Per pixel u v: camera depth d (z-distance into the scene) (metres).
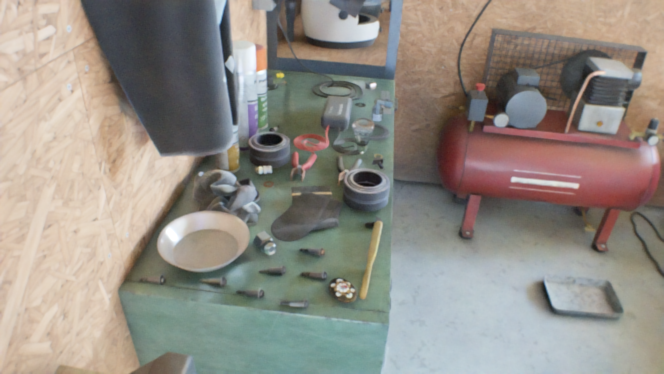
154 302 0.741
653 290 2.080
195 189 0.920
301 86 1.459
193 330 0.767
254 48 1.006
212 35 0.633
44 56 0.513
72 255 0.609
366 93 1.438
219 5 0.689
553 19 2.164
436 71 2.363
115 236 0.719
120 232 0.734
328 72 1.594
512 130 2.058
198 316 0.747
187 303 0.734
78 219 0.616
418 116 2.502
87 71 0.601
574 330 1.875
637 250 2.315
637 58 2.140
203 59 0.641
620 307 1.938
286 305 0.733
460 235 2.339
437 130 2.533
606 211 2.220
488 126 2.061
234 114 0.788
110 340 0.728
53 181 0.556
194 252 0.802
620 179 2.068
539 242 2.335
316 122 1.259
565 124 2.124
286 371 0.799
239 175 1.029
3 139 0.465
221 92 0.681
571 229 2.436
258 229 0.882
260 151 1.030
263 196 0.969
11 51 0.461
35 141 0.516
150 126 0.708
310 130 1.219
